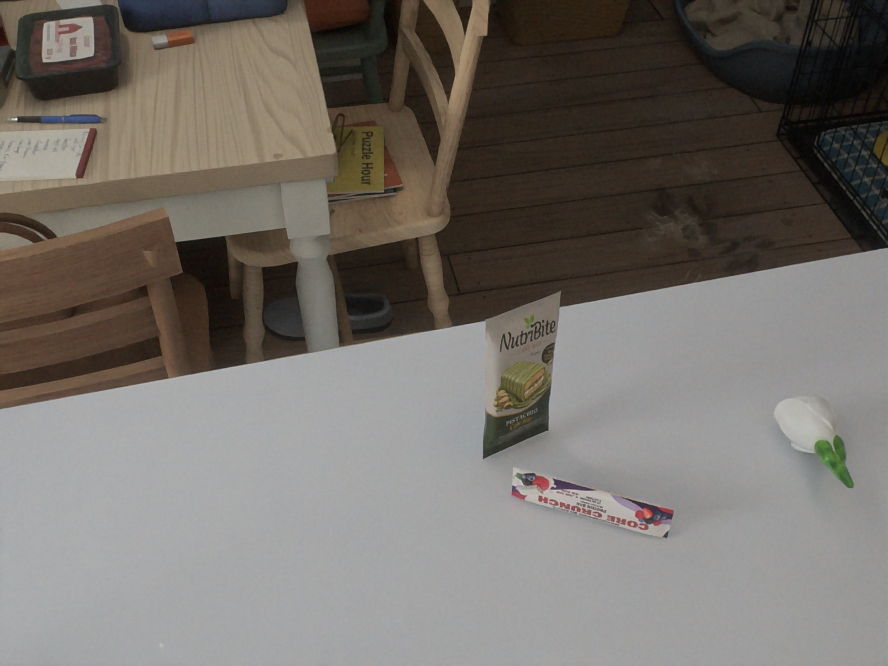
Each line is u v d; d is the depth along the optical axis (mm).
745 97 2849
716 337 1131
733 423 1044
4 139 1394
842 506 972
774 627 883
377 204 1786
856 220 2392
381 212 1771
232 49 1577
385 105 2008
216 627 883
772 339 1129
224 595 905
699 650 868
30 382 1334
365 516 964
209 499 978
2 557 932
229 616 890
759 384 1082
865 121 2718
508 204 2509
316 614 892
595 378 1088
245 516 964
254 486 988
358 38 2192
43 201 1343
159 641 873
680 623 885
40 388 1253
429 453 1017
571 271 2334
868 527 955
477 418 1049
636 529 943
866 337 1131
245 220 1481
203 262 2357
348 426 1041
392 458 1012
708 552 936
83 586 911
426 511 968
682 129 2738
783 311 1160
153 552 936
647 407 1059
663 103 2827
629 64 2973
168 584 912
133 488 987
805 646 870
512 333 901
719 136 2715
